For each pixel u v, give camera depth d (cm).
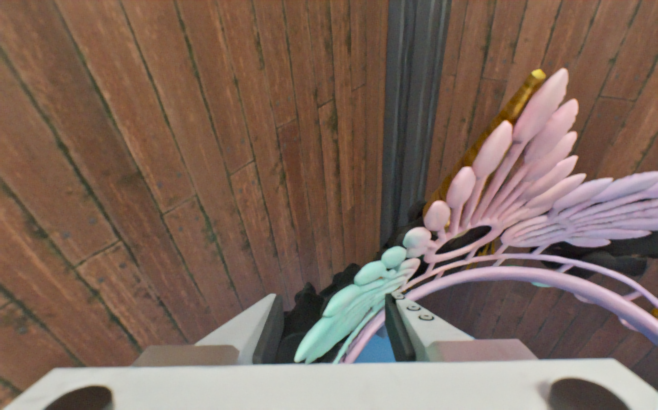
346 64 19.3
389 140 26.0
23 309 10.5
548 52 19.5
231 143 14.7
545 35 19.1
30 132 9.2
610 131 19.7
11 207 9.4
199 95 12.7
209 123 13.5
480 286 32.5
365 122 23.3
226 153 14.7
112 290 12.7
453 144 26.1
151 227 13.0
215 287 17.0
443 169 27.9
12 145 9.0
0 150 8.8
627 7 16.6
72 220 10.7
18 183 9.3
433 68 22.8
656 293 23.1
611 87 18.6
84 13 9.2
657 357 25.6
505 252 28.7
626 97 18.5
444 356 5.3
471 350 5.4
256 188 16.9
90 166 10.6
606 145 20.2
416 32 20.4
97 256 11.8
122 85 10.6
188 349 5.6
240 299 19.0
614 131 19.6
